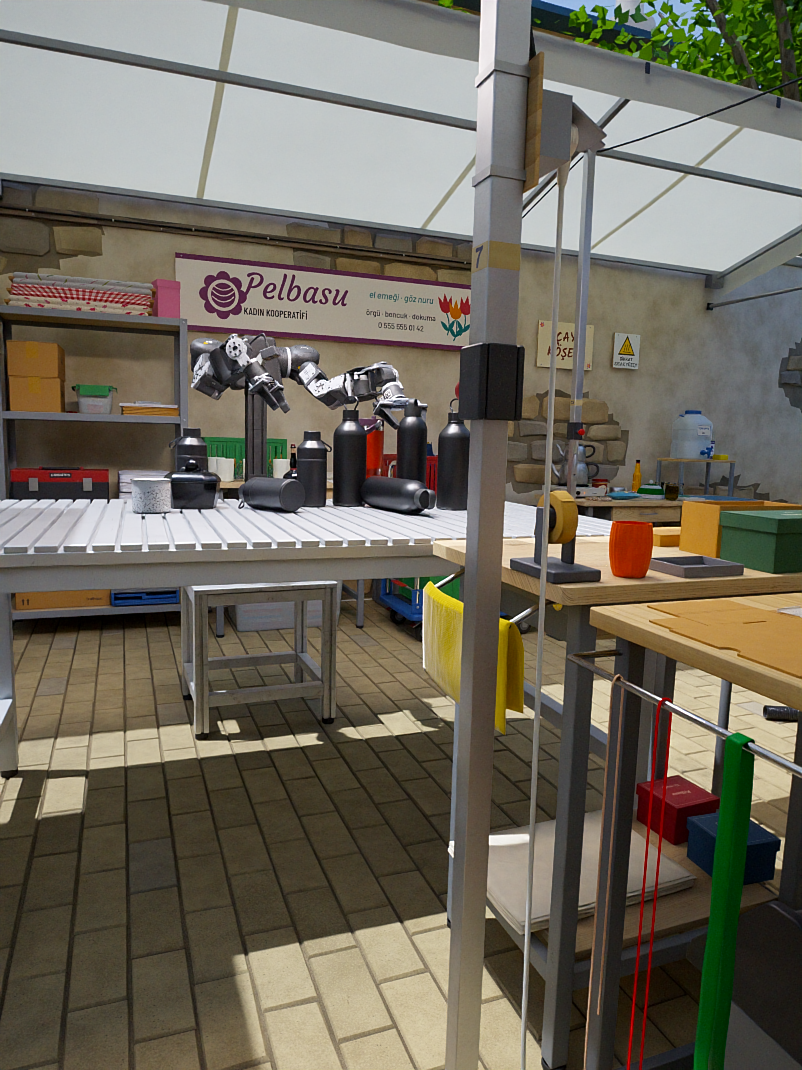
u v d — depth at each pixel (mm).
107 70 2766
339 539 1348
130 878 1544
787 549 1089
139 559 1233
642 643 747
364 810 1858
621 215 4062
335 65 2815
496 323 778
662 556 1229
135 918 1415
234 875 1571
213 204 3684
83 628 3496
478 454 803
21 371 3150
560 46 2756
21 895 1477
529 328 4481
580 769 1022
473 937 878
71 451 3660
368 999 1226
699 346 4962
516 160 761
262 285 3866
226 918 1423
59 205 3505
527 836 1386
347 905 1475
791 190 3709
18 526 1402
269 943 1357
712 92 3025
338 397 2229
